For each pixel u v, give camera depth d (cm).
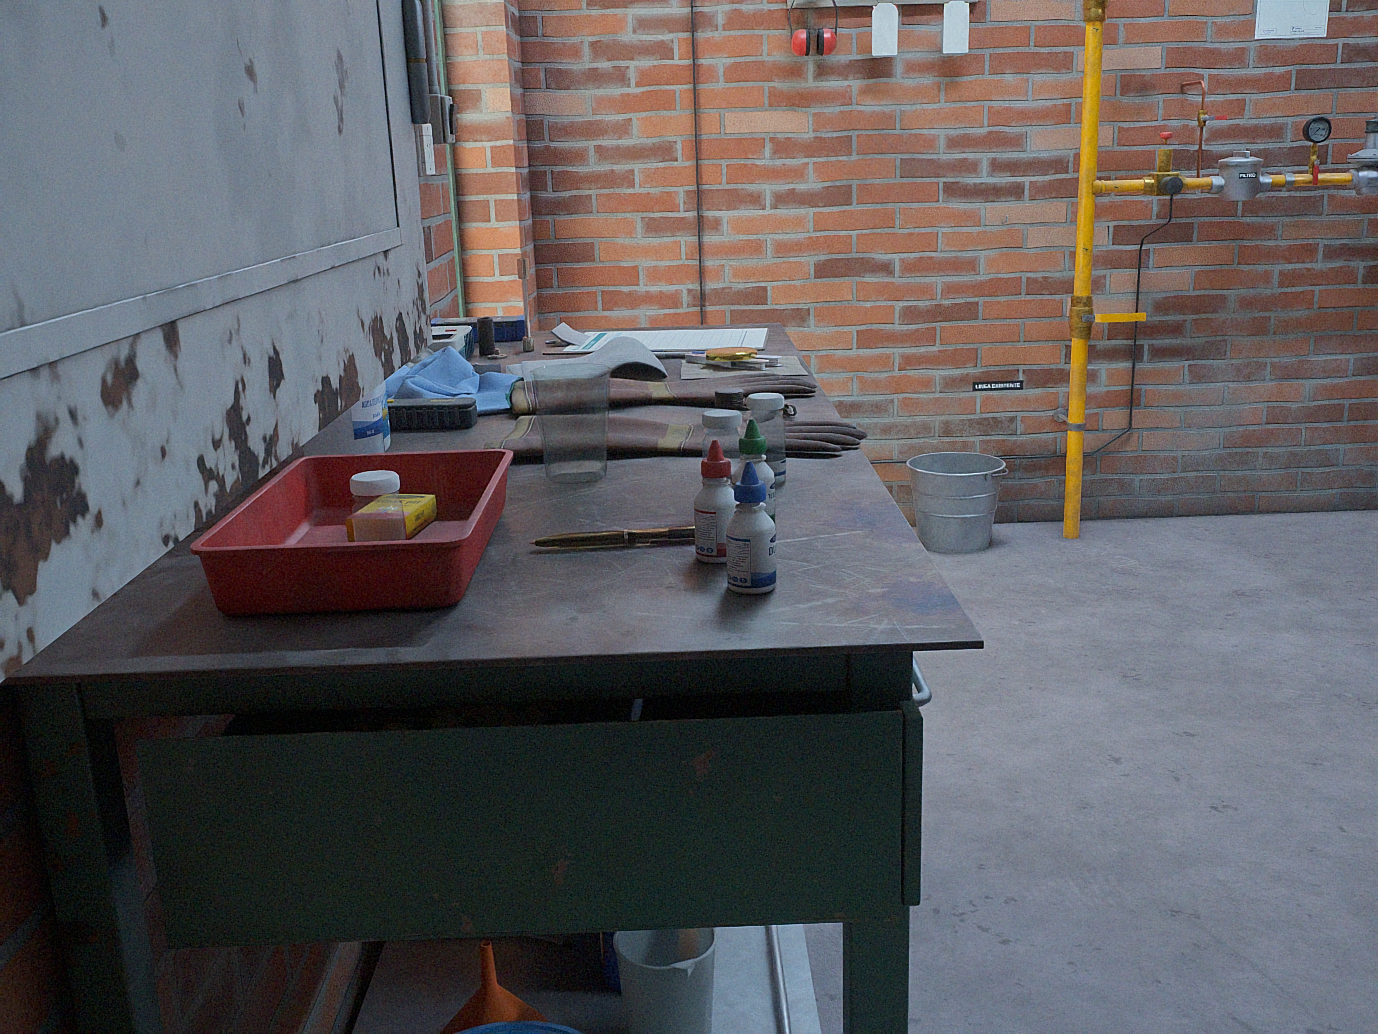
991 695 289.7
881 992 86.7
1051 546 394.9
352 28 44.4
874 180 390.7
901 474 415.2
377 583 83.4
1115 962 194.2
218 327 30.4
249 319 32.6
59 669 76.5
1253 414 412.4
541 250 394.2
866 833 80.2
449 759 78.3
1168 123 388.0
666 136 386.0
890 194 391.9
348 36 43.8
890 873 81.0
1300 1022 179.8
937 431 411.7
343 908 80.8
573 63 380.0
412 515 99.6
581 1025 152.9
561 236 393.2
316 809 79.0
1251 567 369.7
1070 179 391.8
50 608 21.9
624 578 89.6
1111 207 394.2
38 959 84.1
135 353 25.7
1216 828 230.9
